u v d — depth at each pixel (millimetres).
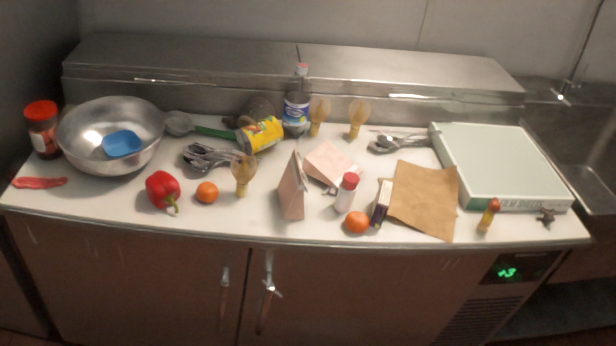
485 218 768
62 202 896
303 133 1128
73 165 1009
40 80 1202
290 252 850
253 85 1164
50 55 1258
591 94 1291
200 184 906
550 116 1277
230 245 838
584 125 1270
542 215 803
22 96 1100
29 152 1154
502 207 826
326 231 821
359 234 809
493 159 932
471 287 863
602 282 1245
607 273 904
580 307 1174
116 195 920
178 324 1085
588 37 1140
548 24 1208
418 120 1142
